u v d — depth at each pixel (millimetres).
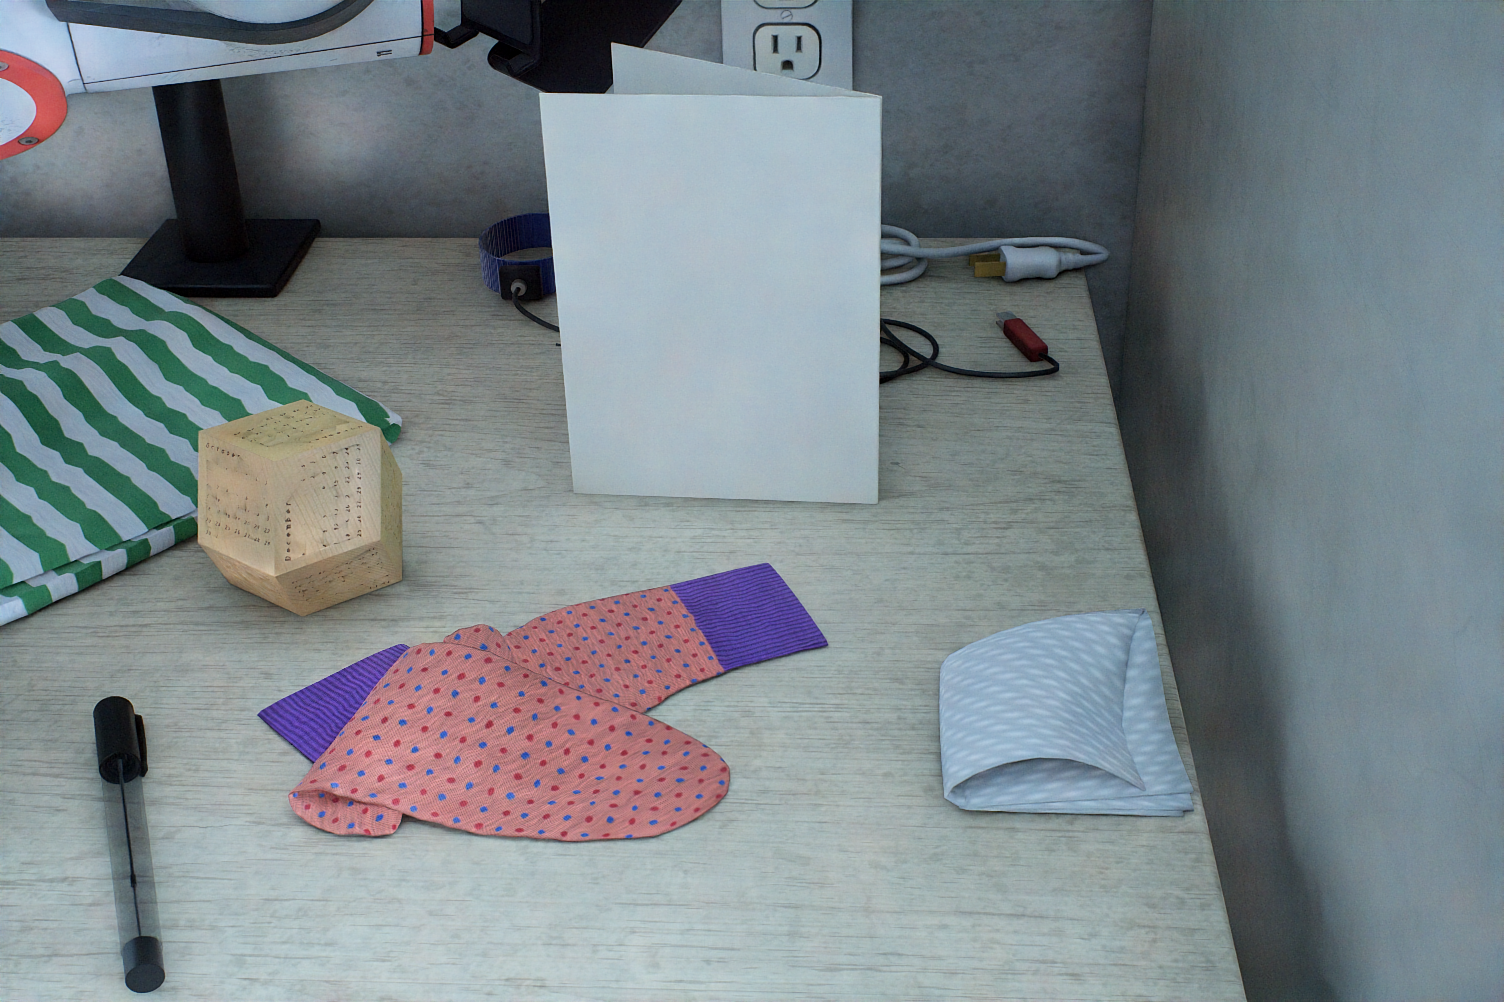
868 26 1005
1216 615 773
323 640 720
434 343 941
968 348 922
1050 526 778
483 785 630
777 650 704
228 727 674
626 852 612
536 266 973
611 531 783
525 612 733
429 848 616
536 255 1033
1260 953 680
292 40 528
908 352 906
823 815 625
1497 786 424
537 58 776
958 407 870
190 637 724
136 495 800
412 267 1023
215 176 993
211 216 1001
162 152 1065
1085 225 1056
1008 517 785
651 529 784
